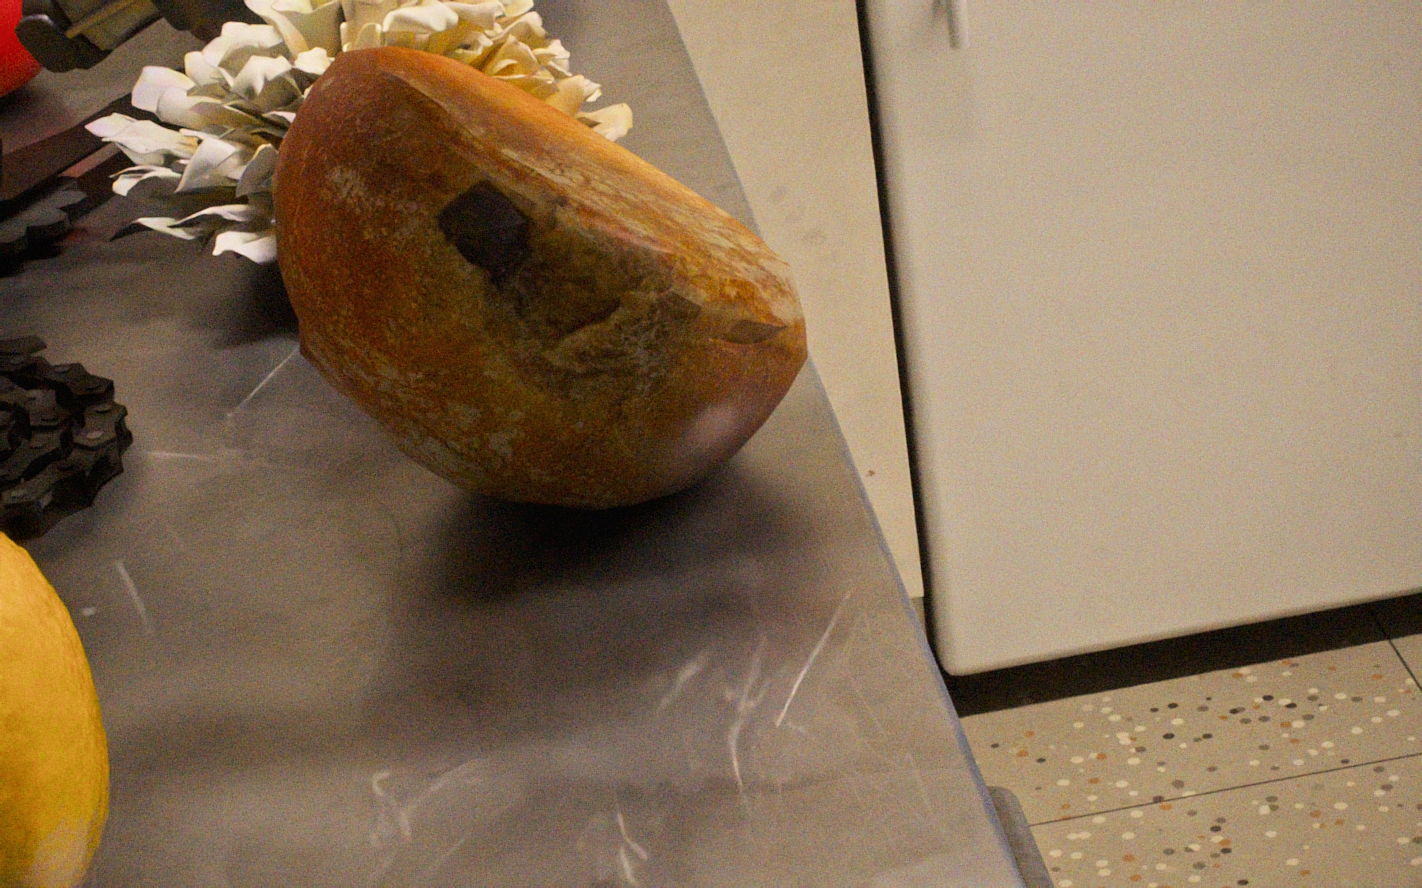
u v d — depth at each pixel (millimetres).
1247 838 2153
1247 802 2188
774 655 609
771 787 570
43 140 846
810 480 666
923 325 2176
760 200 2128
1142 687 2327
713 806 568
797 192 2129
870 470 2212
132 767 602
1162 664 2350
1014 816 713
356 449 703
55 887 526
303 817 581
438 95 633
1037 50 2112
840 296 2160
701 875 550
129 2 551
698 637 618
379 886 559
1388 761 2209
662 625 623
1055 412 2212
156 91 802
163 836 581
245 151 766
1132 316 2192
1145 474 2239
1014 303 2178
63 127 894
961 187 2141
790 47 2090
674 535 653
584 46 899
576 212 614
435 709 607
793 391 702
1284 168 2165
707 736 587
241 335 762
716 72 2091
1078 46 2114
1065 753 2266
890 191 2143
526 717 600
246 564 665
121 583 664
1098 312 2188
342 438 709
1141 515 2250
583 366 622
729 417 640
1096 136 2140
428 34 768
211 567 665
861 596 623
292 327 762
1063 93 2125
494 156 621
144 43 945
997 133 2130
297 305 641
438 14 758
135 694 625
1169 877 2126
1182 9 2113
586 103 862
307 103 642
